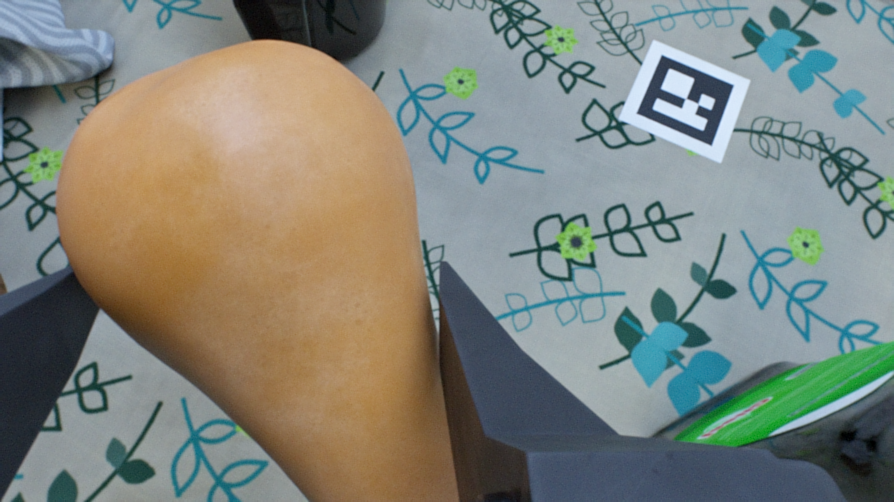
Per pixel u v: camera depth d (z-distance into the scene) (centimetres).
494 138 38.4
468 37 40.8
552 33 41.3
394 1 41.5
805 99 40.5
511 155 38.0
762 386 30.2
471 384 8.3
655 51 41.2
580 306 35.0
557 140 38.5
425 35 40.7
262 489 31.0
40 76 34.8
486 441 7.2
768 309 35.5
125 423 31.7
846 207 38.0
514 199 37.0
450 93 39.3
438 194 36.9
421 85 39.4
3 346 10.2
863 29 42.8
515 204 36.9
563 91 39.8
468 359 8.9
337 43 37.0
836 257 36.8
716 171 38.4
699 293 35.6
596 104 39.6
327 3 33.0
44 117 37.4
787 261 36.5
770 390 28.3
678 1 42.7
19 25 31.3
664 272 35.9
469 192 37.1
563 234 36.4
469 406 8.4
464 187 37.1
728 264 36.3
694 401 33.5
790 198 38.0
